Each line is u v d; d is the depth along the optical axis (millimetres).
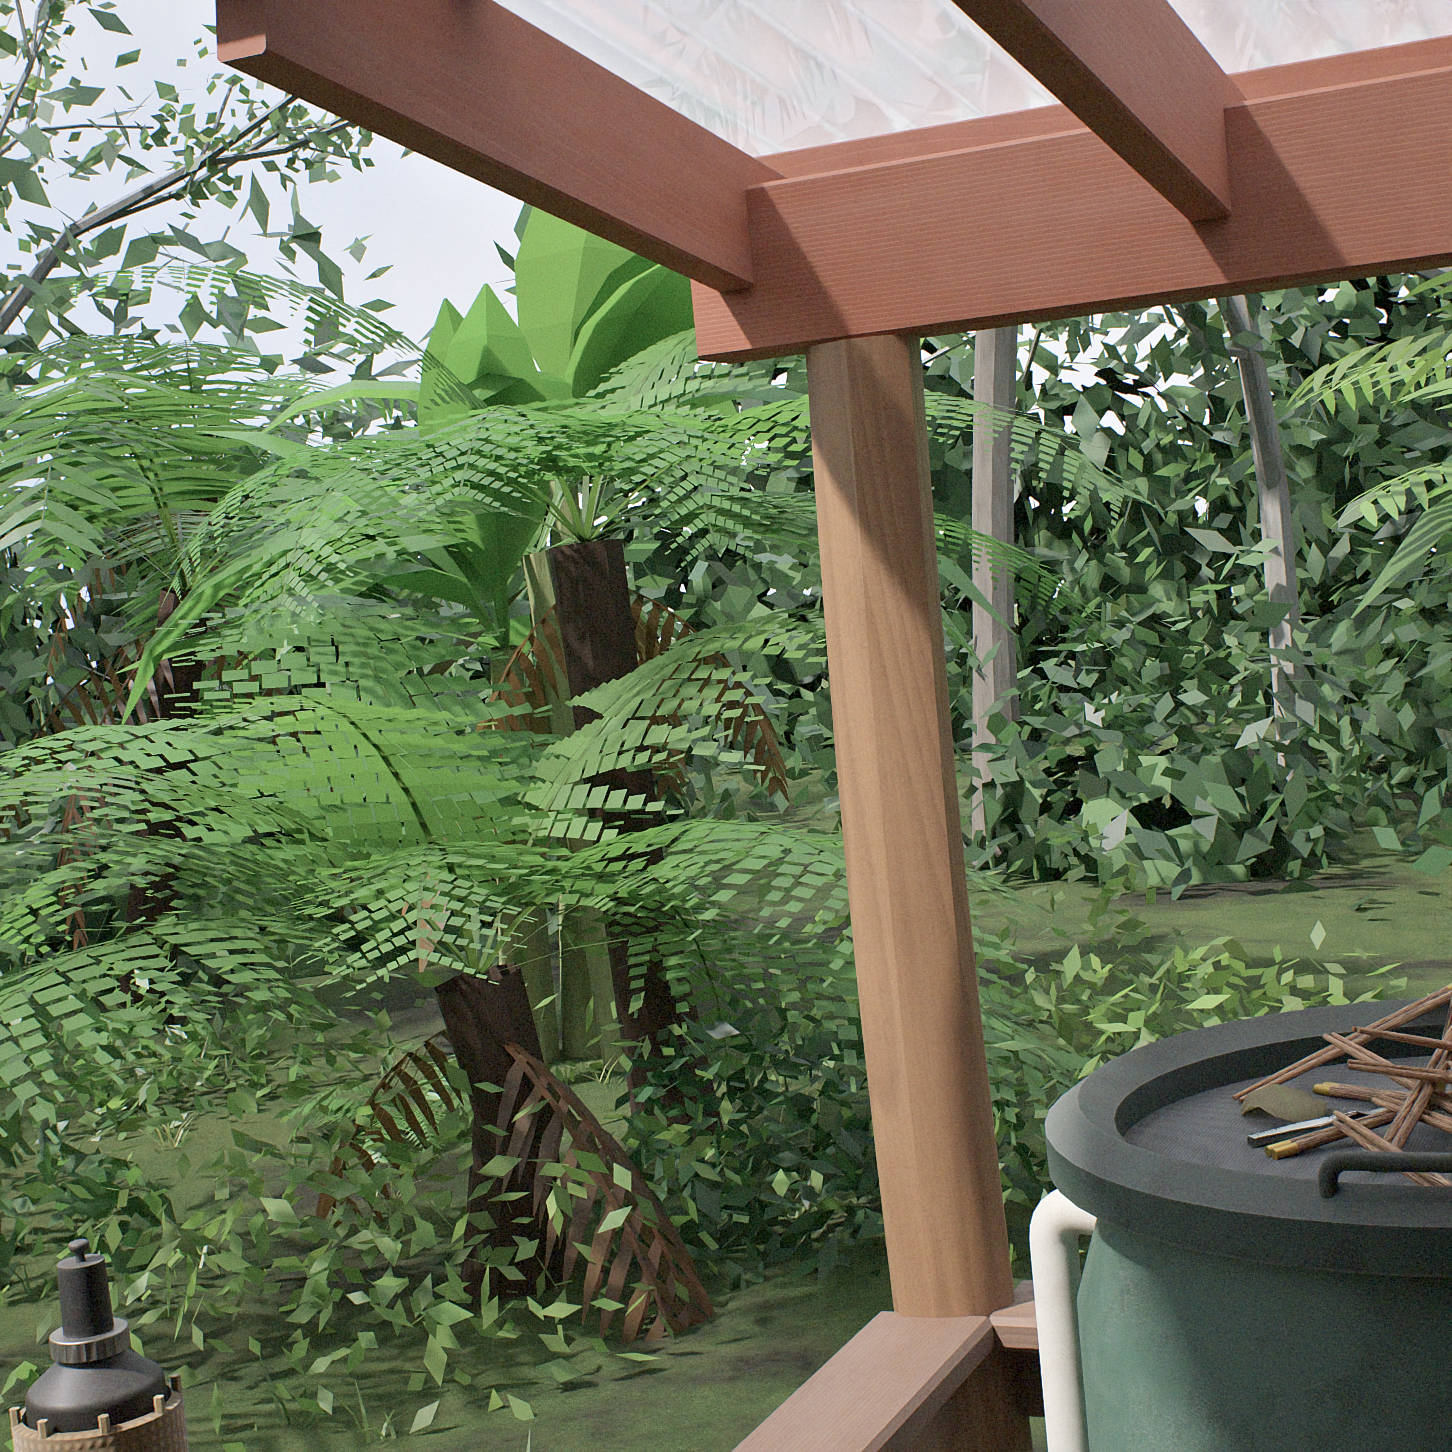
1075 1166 1571
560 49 2023
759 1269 5873
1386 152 2110
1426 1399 1393
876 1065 2382
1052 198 2241
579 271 8687
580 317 8844
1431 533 5836
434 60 1830
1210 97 2119
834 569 2367
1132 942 8045
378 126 1800
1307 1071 1820
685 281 8429
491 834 5702
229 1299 5568
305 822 5554
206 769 6330
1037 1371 2398
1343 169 2127
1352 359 5303
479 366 8104
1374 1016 1900
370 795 5626
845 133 2472
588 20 2089
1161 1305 1534
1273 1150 1628
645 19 2131
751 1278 5874
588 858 5630
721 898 4886
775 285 2368
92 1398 1330
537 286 8617
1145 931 8587
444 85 1842
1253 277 2170
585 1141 5701
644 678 6347
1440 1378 1393
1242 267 2173
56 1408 1329
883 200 2311
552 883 5719
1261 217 2162
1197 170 2053
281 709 6307
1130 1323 1562
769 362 7466
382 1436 4885
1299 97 2137
